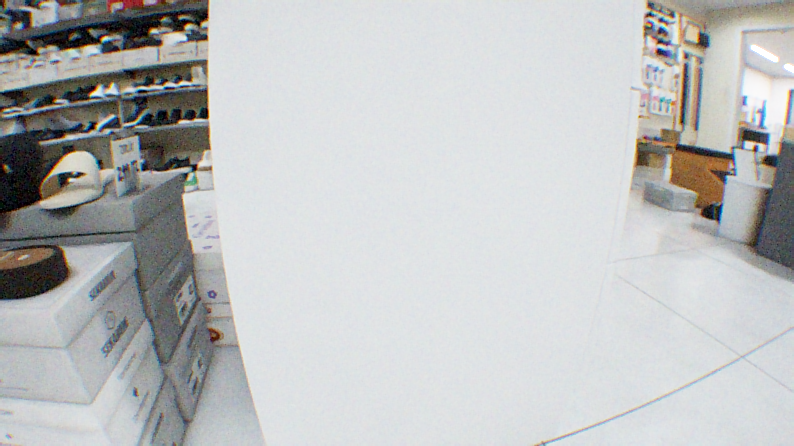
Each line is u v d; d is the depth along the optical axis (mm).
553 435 514
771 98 6560
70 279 291
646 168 3877
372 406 404
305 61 279
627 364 677
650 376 632
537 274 397
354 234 335
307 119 294
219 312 690
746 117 6263
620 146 373
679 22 3832
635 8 327
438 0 285
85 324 285
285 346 354
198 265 650
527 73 324
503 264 382
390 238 344
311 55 278
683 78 4077
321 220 324
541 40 316
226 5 248
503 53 313
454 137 328
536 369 448
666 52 3838
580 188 376
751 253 1278
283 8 260
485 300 391
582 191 378
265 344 349
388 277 356
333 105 296
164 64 2291
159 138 2596
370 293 357
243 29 258
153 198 459
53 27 2017
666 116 4231
